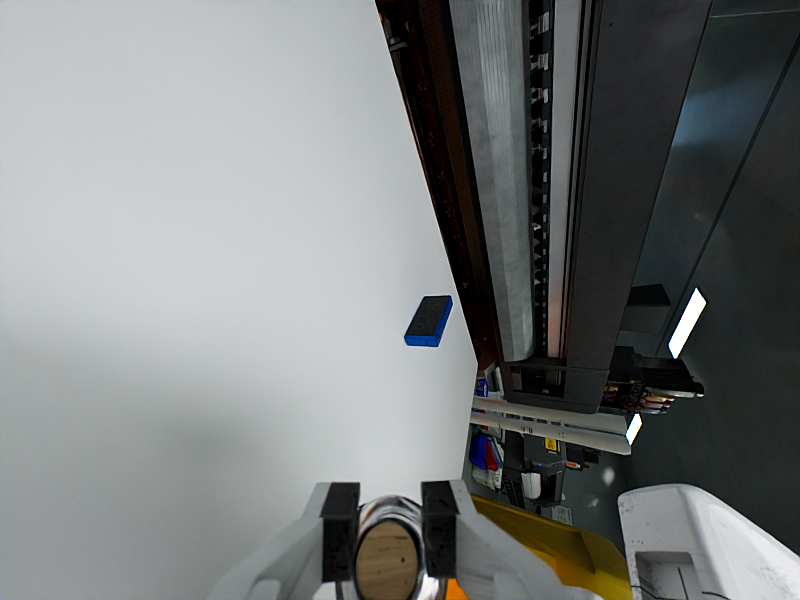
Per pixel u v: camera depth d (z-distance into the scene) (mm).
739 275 2631
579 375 1595
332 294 373
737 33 2618
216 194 240
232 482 247
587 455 4117
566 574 840
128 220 188
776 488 2293
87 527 169
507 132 880
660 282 4272
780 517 2266
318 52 359
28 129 152
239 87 261
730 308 2760
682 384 1442
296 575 63
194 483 220
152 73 202
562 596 51
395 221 547
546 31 743
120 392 183
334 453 370
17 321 148
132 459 187
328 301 365
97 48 177
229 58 253
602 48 681
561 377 1779
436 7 1172
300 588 64
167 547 204
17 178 149
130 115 190
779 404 2238
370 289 459
